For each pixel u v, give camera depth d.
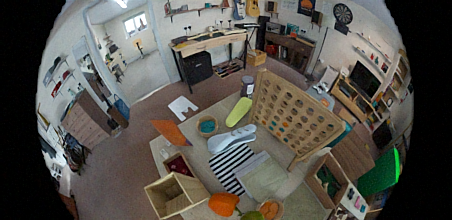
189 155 0.379
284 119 0.288
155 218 0.536
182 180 0.176
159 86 1.951
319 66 1.851
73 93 0.505
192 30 1.574
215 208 0.204
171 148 0.396
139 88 1.985
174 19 1.264
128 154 1.006
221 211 0.197
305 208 0.193
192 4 1.243
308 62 1.829
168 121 0.258
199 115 0.508
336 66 1.456
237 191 0.284
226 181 0.310
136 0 1.531
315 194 0.218
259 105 0.369
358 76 0.910
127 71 2.831
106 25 1.700
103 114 1.139
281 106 0.275
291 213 0.197
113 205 0.435
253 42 2.616
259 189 0.270
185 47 1.176
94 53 0.653
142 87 1.997
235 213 0.233
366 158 0.112
